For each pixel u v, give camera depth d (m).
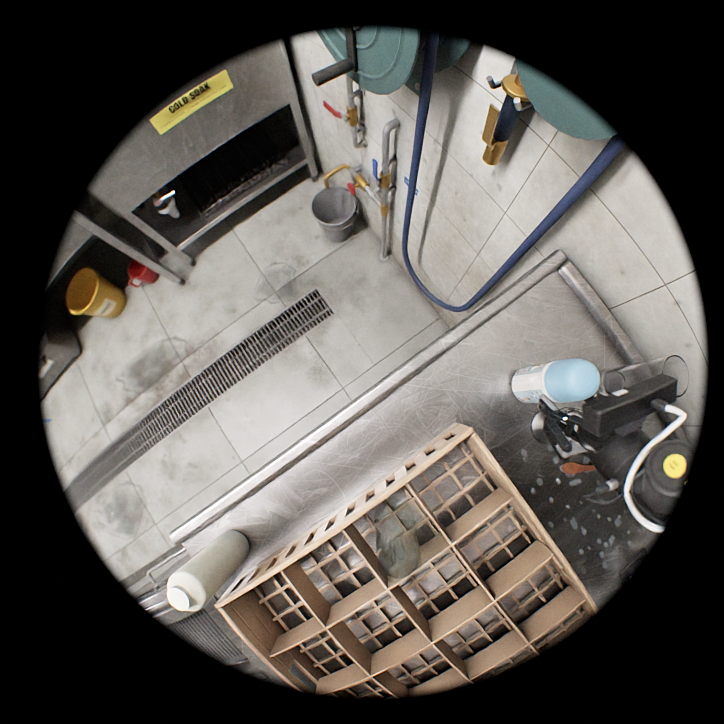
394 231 1.244
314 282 1.461
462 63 0.441
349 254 1.475
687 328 0.394
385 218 1.128
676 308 0.398
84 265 1.524
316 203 1.328
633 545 0.482
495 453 0.517
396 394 0.535
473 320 0.526
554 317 0.546
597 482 0.503
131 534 1.315
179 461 1.361
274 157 1.316
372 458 0.521
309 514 0.511
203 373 1.444
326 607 0.446
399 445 0.523
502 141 0.454
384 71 0.427
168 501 1.336
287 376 1.402
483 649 0.439
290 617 0.486
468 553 0.495
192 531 0.490
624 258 0.442
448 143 0.631
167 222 1.336
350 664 0.468
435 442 0.490
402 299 1.437
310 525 0.509
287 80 0.940
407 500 0.504
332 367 1.402
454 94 0.515
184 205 1.346
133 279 1.495
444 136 0.626
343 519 0.427
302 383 1.396
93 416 1.401
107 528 1.319
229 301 1.460
